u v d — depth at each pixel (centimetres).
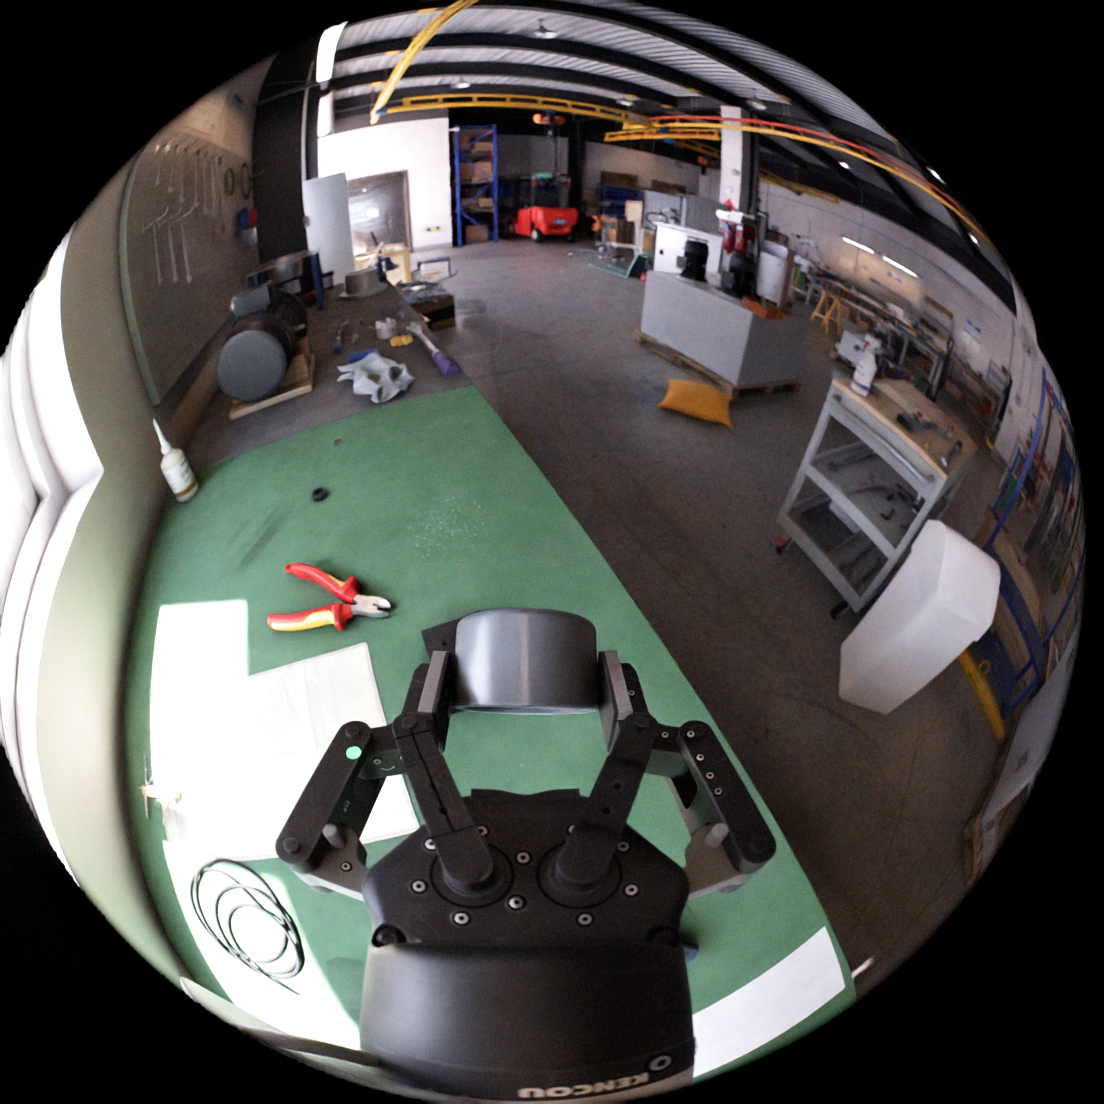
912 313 656.6
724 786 10.2
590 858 8.0
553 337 340.4
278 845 7.9
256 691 41.5
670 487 200.1
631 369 295.6
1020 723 65.0
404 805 34.6
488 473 68.1
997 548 156.5
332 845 8.9
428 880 7.9
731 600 154.5
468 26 157.3
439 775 10.6
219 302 104.8
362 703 41.8
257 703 40.5
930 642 82.8
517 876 8.2
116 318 41.3
